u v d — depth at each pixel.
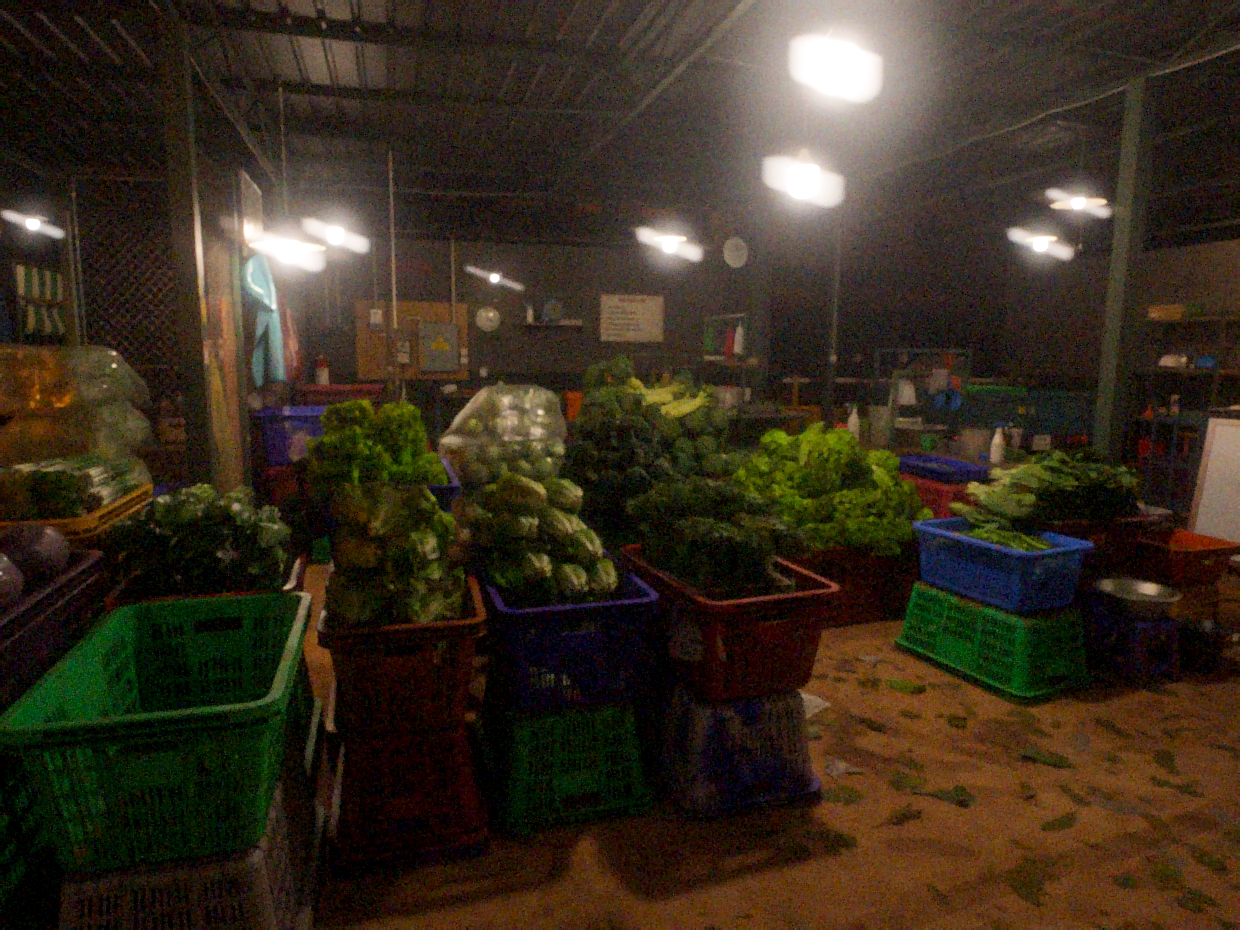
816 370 25.695
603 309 9.578
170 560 2.023
